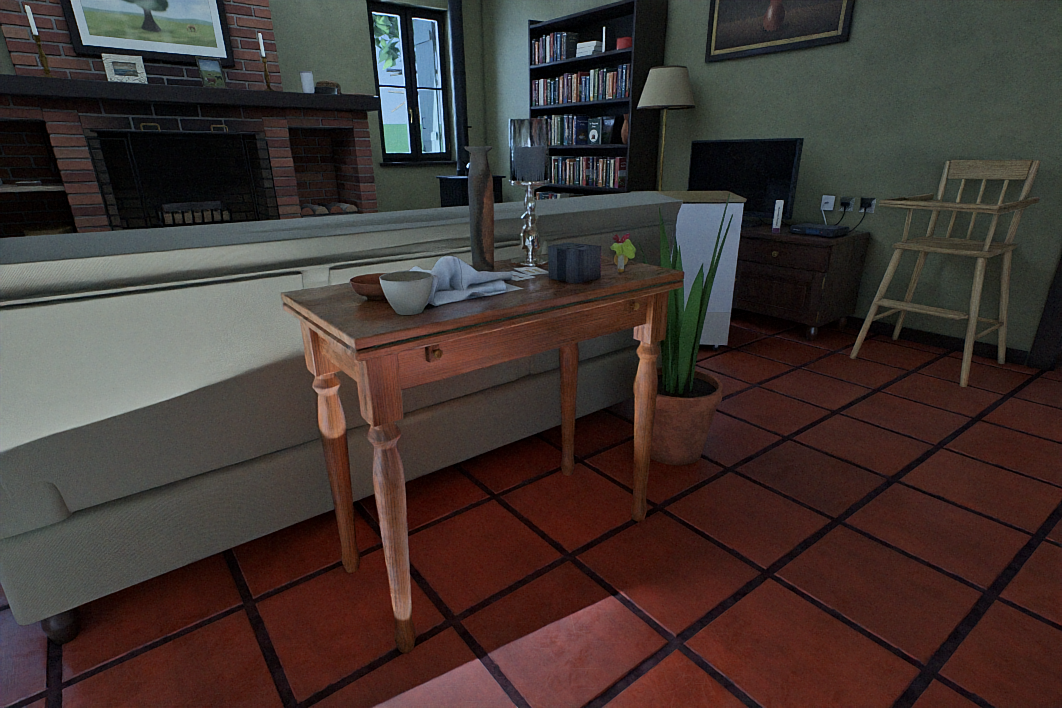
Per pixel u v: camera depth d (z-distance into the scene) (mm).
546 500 1807
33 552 1217
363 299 1217
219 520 1427
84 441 1224
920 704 1159
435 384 1732
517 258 1586
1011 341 2872
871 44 3066
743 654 1264
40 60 3438
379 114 5321
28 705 1186
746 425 2274
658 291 1410
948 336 3058
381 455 1102
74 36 3590
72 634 1328
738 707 1149
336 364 1216
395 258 1480
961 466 1983
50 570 1244
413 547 1604
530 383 1940
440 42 5491
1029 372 2765
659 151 4262
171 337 1238
